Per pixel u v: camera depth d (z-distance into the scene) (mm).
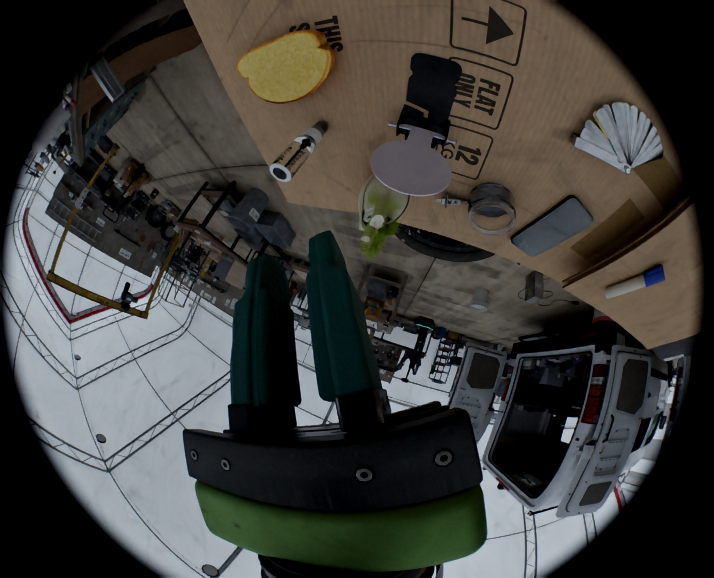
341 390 51
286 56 110
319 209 2051
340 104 187
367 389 50
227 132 1210
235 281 2580
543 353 1956
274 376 69
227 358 6514
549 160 130
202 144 1383
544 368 2315
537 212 206
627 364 525
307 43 95
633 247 78
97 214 2337
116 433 1701
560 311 1784
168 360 5381
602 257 169
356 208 397
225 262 2461
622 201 78
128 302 2785
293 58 113
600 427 503
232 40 86
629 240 99
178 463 2362
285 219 2535
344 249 2800
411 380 5594
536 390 2294
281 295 98
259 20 65
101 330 4207
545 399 2175
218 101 875
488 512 2194
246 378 59
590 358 1094
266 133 257
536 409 2208
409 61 110
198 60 466
